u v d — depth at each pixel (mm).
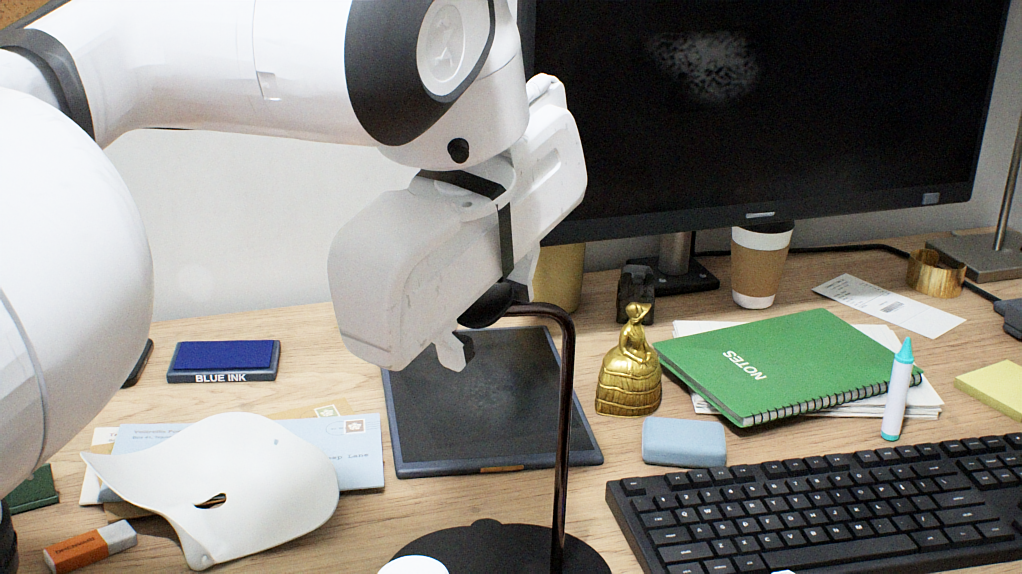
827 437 1041
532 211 715
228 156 1184
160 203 1181
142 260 353
